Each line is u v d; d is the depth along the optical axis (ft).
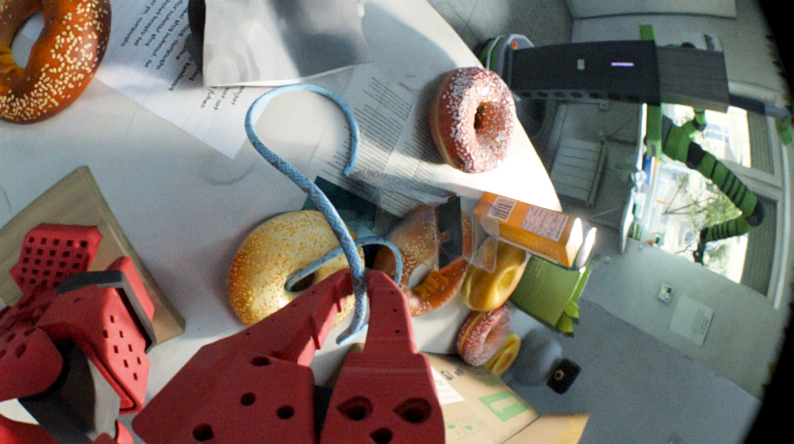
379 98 0.701
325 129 0.677
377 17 0.644
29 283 0.413
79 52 0.364
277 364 0.174
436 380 0.810
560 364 1.176
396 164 0.765
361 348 0.851
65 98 0.403
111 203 0.551
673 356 0.552
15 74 0.333
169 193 0.593
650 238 2.542
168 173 0.583
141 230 0.589
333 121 0.676
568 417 0.573
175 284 0.646
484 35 4.277
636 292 2.648
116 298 0.348
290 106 0.636
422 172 0.803
